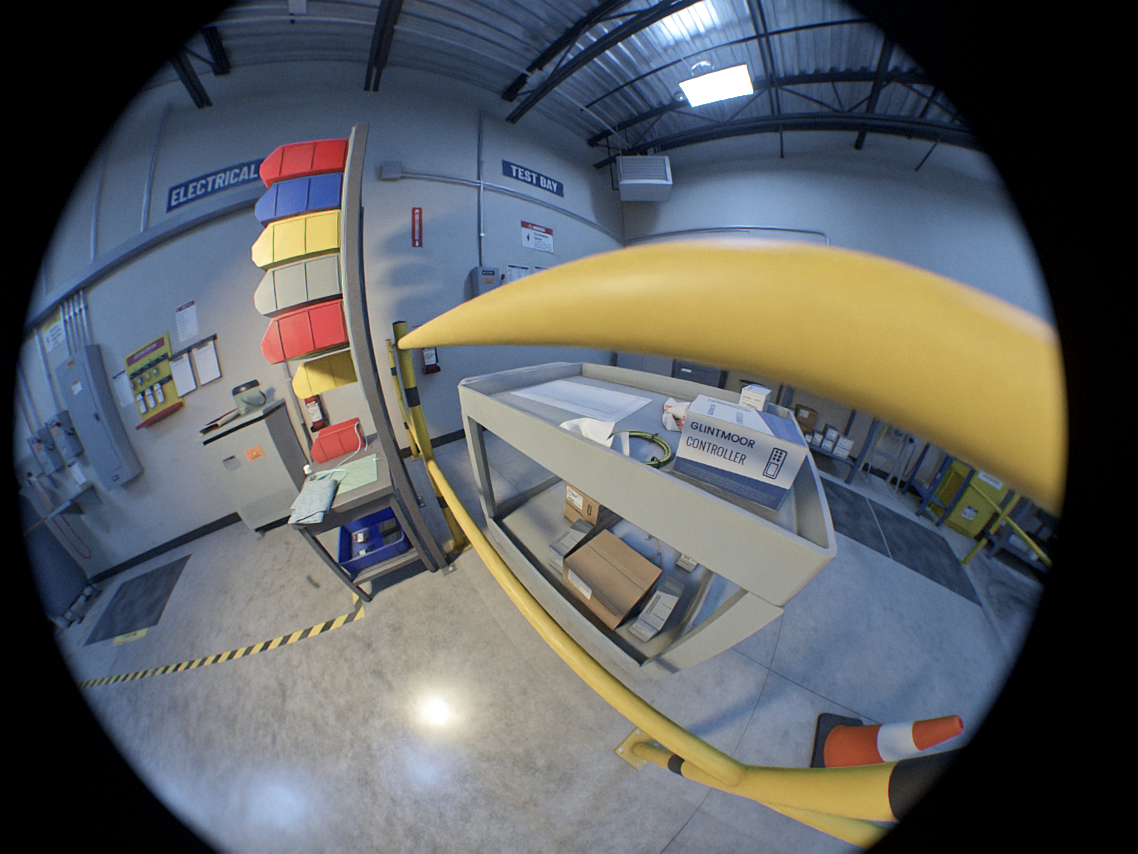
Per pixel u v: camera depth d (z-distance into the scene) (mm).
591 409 619
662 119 908
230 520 764
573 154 1633
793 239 1016
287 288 306
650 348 61
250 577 524
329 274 374
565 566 644
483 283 1707
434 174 1053
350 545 797
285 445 971
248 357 754
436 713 354
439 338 204
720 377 1982
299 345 389
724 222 1559
